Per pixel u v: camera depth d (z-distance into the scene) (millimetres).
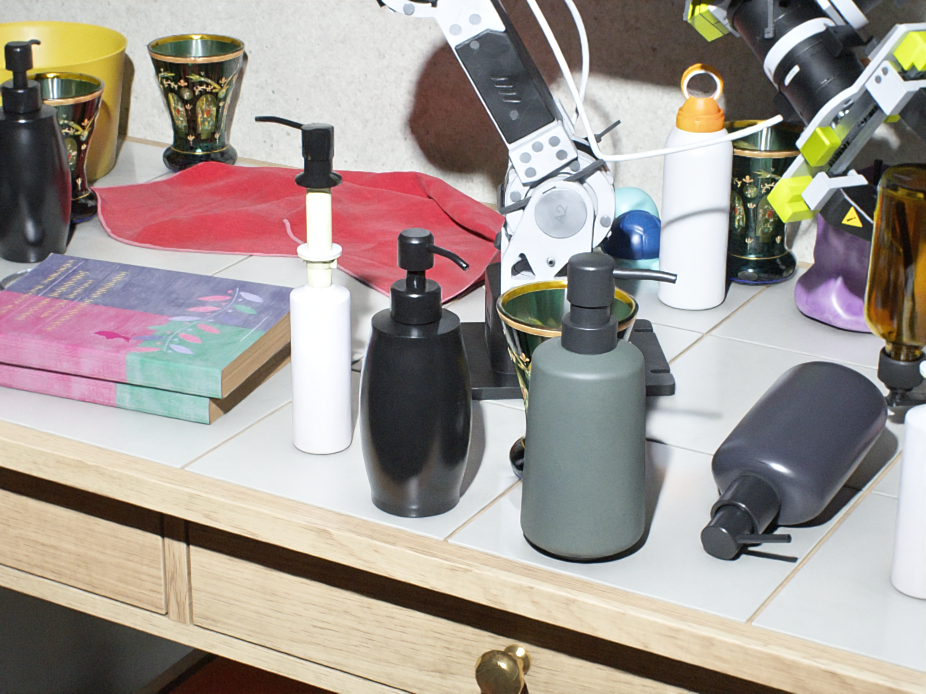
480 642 1326
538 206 1467
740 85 1760
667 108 1801
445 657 1345
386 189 1903
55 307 1527
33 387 1495
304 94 1986
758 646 1182
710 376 1537
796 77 1420
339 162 1991
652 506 1339
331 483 1366
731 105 1770
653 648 1216
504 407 1482
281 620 1406
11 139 1704
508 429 1447
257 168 1943
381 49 1927
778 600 1227
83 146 1817
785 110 1451
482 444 1424
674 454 1412
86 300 1538
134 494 1386
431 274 1724
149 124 2092
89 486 1404
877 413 1343
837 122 1421
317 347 1375
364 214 1834
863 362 1565
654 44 1787
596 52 1817
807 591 1237
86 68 1889
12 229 1731
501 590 1258
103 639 2201
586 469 1233
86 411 1469
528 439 1255
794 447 1295
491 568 1264
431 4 1428
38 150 1710
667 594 1232
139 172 1983
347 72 1954
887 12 1676
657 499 1348
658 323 1636
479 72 1442
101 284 1564
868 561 1273
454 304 1668
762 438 1302
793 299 1686
